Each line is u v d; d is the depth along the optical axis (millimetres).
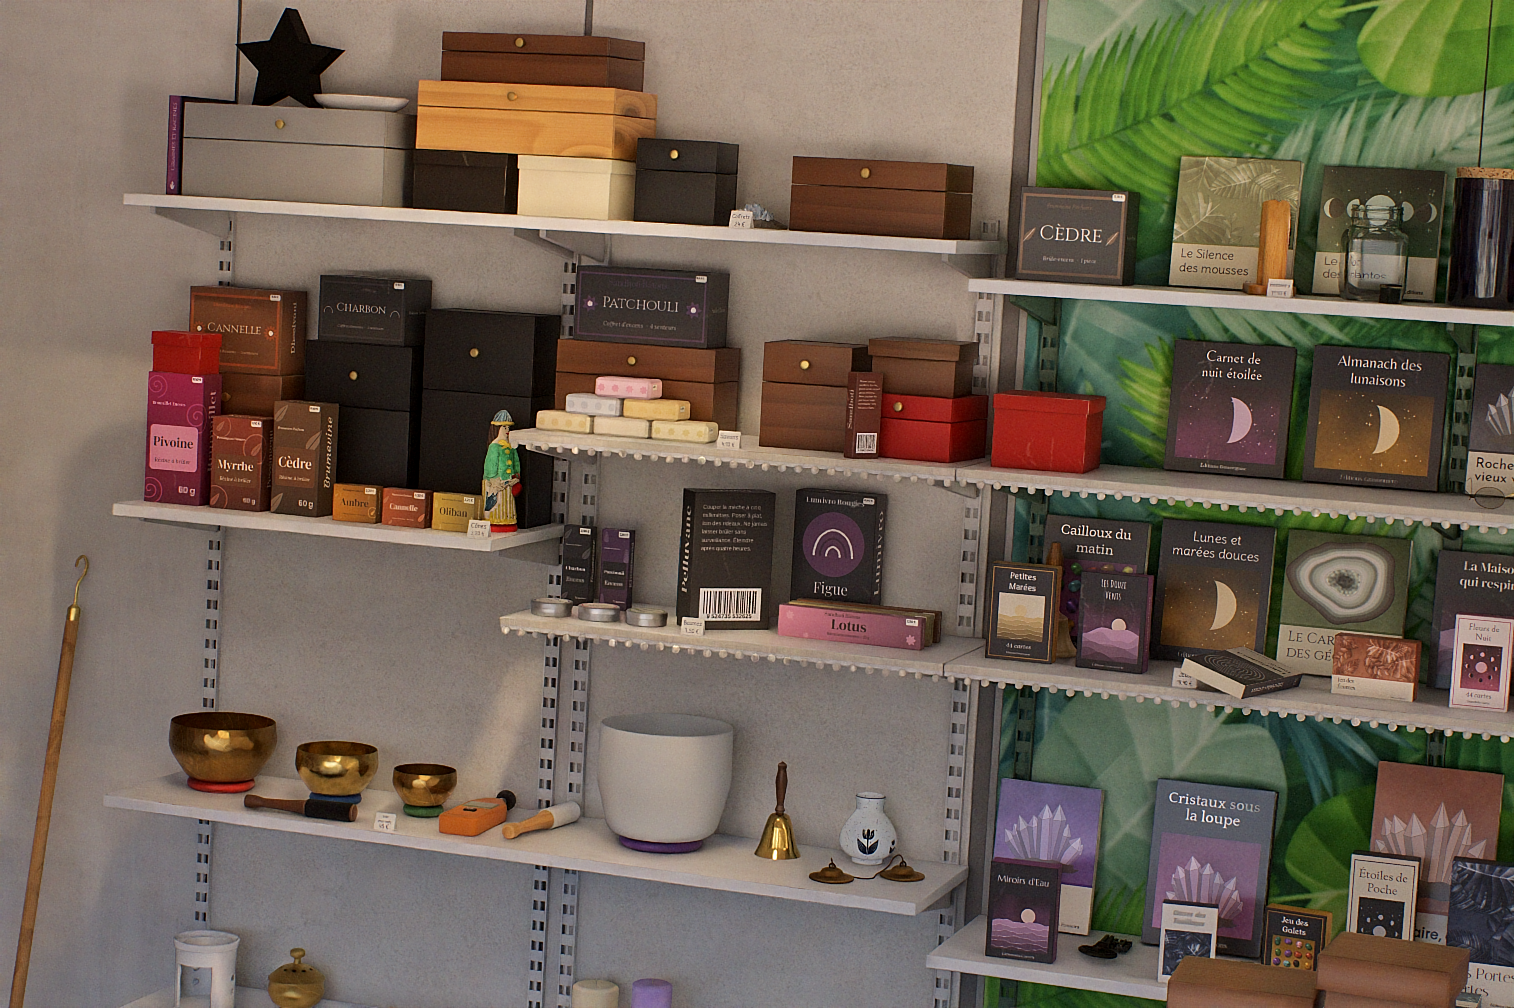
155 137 4836
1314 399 4211
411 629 4749
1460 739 4212
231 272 4795
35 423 4952
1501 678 3987
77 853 4987
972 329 4405
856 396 4183
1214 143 4266
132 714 4931
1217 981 2006
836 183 4231
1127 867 4387
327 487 4556
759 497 4359
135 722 4930
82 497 4932
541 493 4581
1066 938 4335
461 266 4673
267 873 4869
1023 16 4349
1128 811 4381
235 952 4740
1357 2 4184
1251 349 4249
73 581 4950
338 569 4784
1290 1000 1978
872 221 4214
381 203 4441
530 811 4674
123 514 4575
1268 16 4227
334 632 4795
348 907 4824
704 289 4406
